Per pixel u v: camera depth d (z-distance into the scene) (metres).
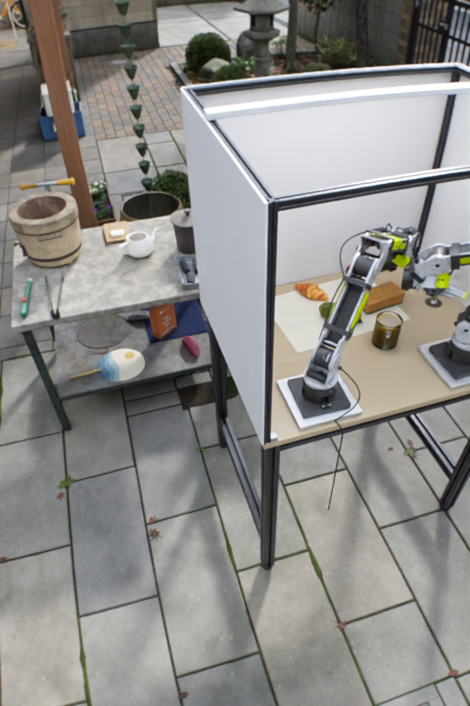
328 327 1.376
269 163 1.549
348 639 1.788
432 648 1.755
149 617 1.849
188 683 1.691
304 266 1.859
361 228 1.824
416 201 1.818
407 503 2.163
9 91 6.257
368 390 1.509
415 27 4.958
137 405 2.566
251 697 1.658
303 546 2.035
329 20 6.965
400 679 1.686
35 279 2.168
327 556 2.005
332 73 1.404
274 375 1.557
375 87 1.486
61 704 1.635
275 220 0.910
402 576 1.949
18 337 2.939
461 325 1.454
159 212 3.422
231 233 1.155
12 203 4.083
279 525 2.099
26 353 2.843
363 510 2.142
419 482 2.234
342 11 6.561
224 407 2.175
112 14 6.976
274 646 1.776
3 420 2.508
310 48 7.296
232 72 5.270
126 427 2.467
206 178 1.272
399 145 1.644
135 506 2.169
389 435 2.415
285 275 1.859
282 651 1.763
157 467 2.305
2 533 2.084
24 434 2.446
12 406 2.571
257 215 0.936
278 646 1.775
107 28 7.085
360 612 1.853
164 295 2.080
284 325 1.722
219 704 1.643
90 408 2.555
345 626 1.820
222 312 1.474
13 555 2.016
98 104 5.715
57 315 1.973
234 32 8.105
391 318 1.603
